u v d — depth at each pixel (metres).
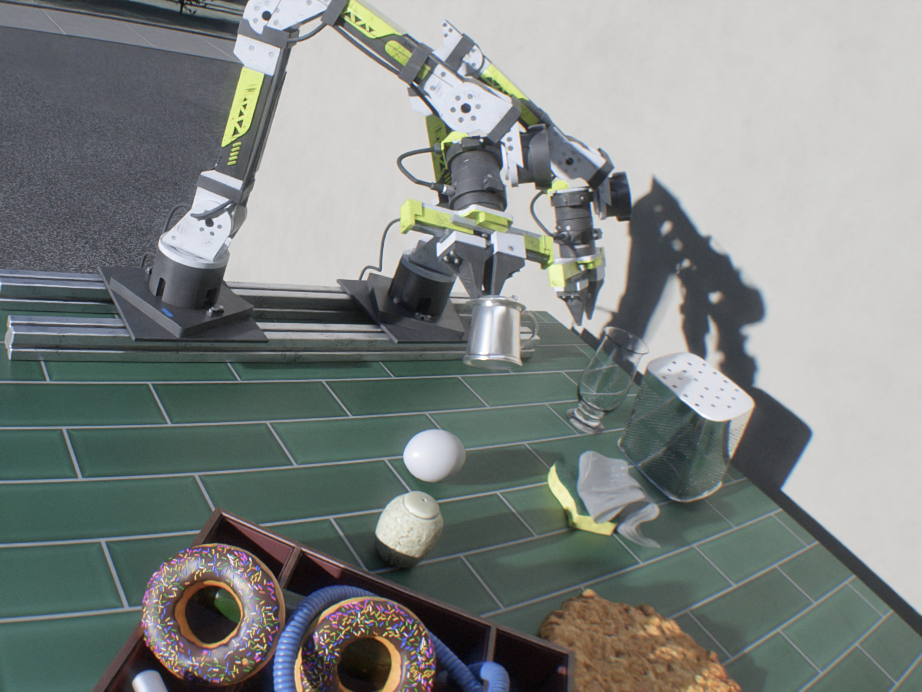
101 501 0.741
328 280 2.503
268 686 0.583
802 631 0.763
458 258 0.817
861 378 1.049
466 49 1.053
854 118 1.071
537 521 0.879
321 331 1.111
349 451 0.925
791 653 0.724
